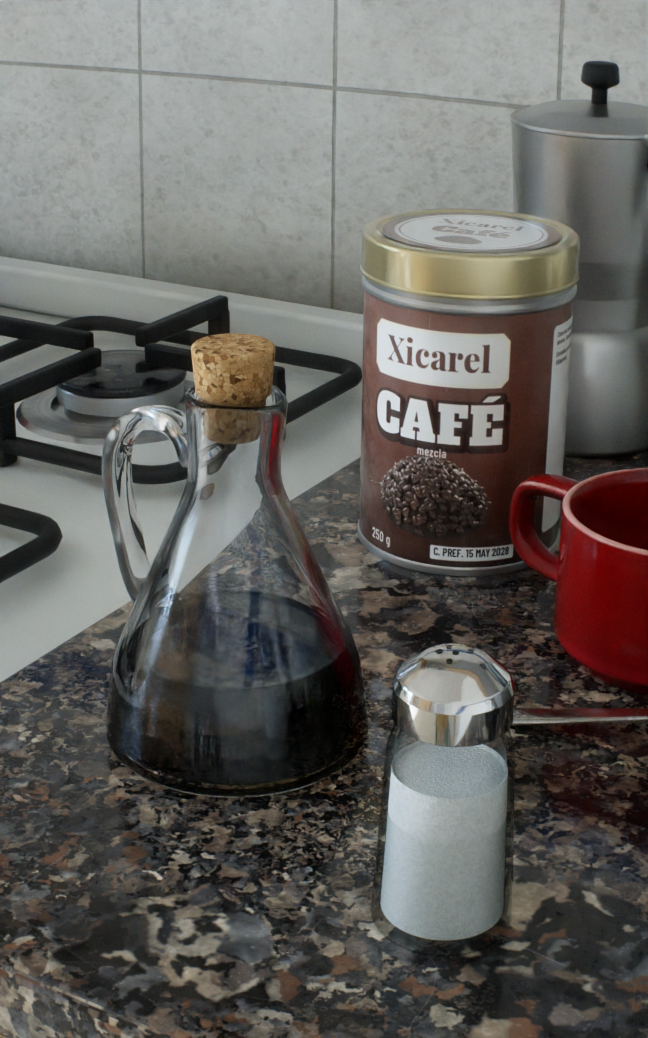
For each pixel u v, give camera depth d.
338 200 1.033
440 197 0.997
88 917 0.474
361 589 0.687
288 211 1.054
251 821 0.524
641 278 0.809
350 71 0.999
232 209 1.076
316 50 1.006
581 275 0.803
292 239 1.060
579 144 0.775
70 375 0.879
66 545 0.754
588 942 0.465
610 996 0.442
